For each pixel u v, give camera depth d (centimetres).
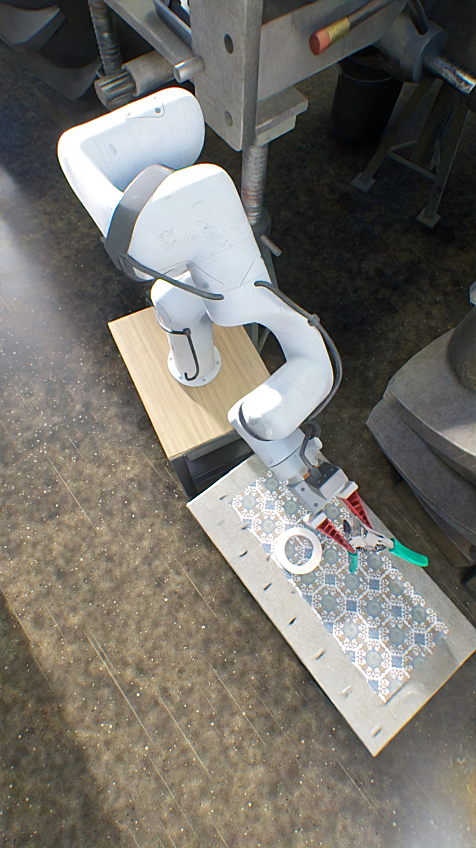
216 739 121.3
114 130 46.5
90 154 45.8
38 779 116.9
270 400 54.8
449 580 137.6
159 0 70.3
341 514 93.9
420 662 84.6
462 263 180.6
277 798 117.2
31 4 133.6
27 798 115.5
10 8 133.8
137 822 114.5
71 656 127.1
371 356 164.3
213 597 133.8
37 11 135.5
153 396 101.3
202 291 47.7
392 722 81.1
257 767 119.4
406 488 137.4
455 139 159.6
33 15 135.7
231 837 114.0
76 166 45.5
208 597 133.7
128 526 140.2
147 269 44.7
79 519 140.5
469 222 188.3
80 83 159.1
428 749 122.0
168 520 141.3
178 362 96.5
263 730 122.4
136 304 168.9
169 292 74.5
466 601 135.7
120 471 146.3
